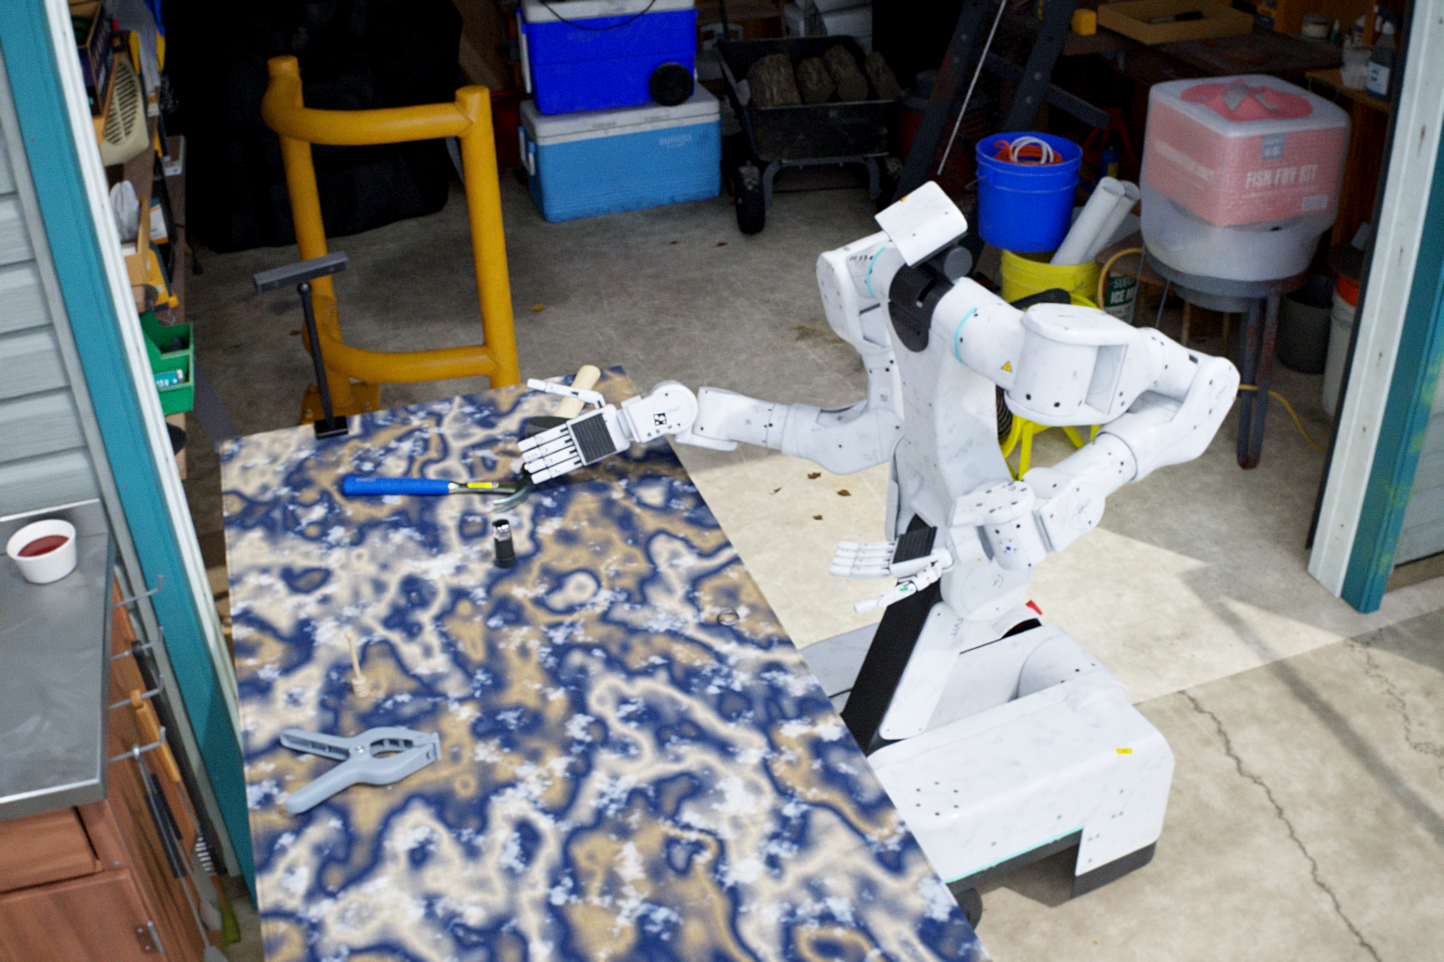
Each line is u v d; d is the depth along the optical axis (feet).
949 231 6.225
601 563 7.372
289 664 6.741
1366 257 9.847
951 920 5.281
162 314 9.880
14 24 5.554
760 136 16.319
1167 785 7.971
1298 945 7.864
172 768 6.172
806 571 11.274
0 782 5.232
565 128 17.133
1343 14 13.552
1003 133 13.768
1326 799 8.854
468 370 11.892
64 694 5.687
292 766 6.130
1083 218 12.841
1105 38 14.136
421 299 15.974
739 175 16.744
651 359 14.479
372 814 5.870
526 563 7.395
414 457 8.356
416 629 6.948
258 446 8.541
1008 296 13.760
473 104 10.732
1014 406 6.152
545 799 5.924
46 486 6.741
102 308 6.323
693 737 6.222
